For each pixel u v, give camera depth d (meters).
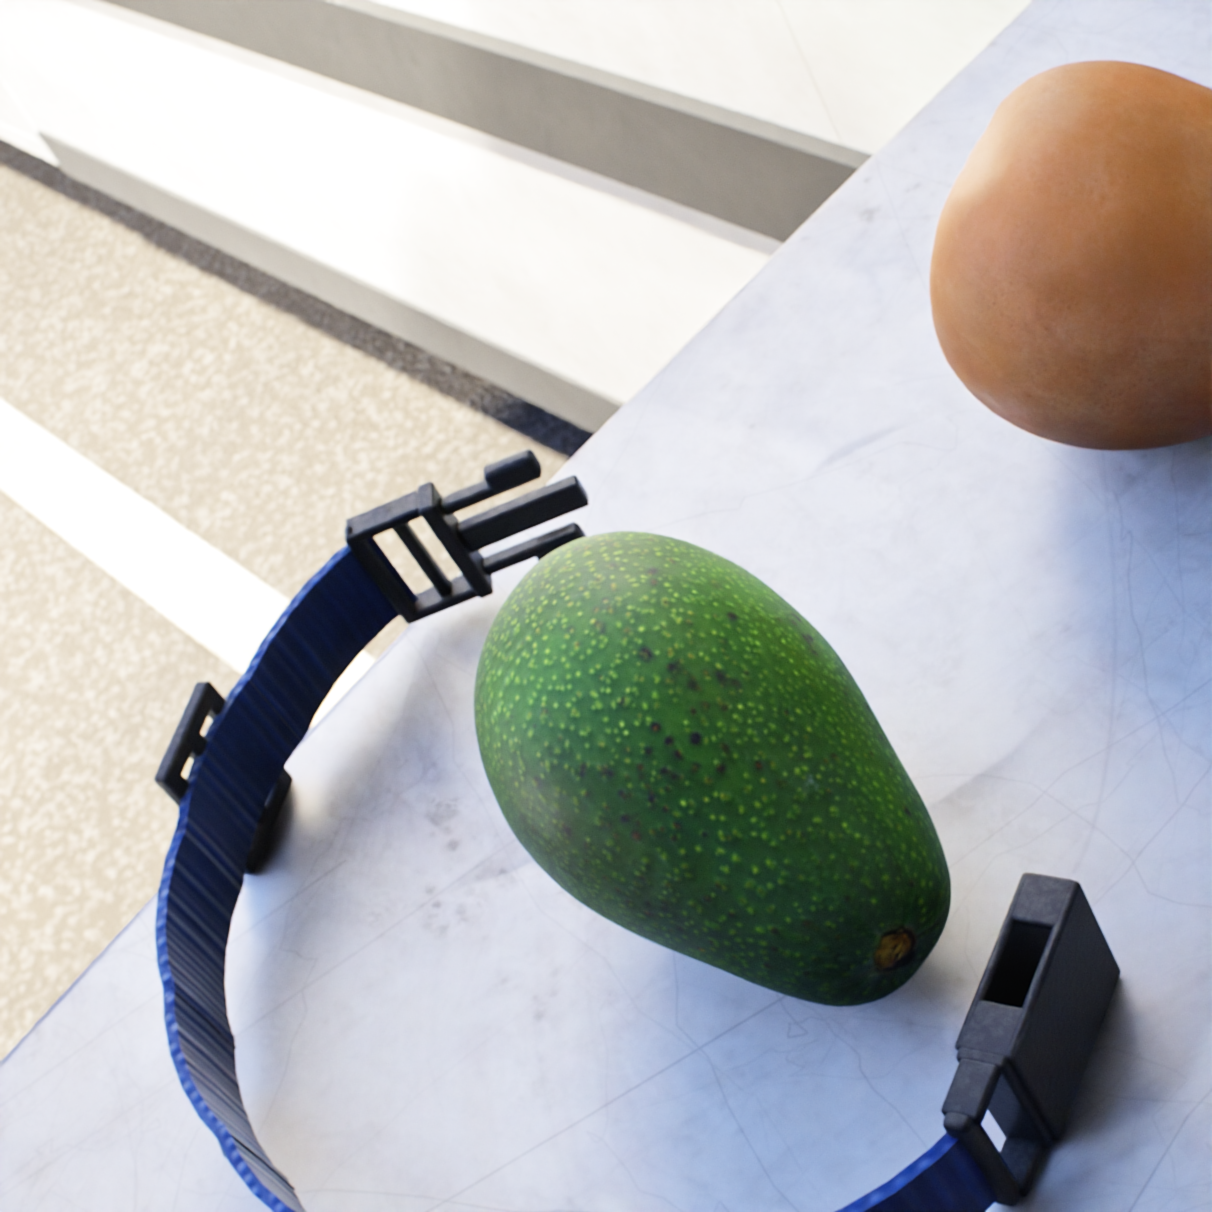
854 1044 0.351
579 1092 0.364
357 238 2.285
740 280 1.709
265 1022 0.396
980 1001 0.316
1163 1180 0.318
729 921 0.333
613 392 2.098
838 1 1.306
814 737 0.335
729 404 0.452
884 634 0.400
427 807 0.414
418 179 2.029
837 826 0.331
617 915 0.344
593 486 0.451
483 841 0.404
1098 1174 0.323
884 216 0.471
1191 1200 0.315
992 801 0.370
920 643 0.396
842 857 0.330
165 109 2.416
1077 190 0.357
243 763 0.414
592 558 0.350
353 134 2.057
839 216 0.476
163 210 2.727
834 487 0.427
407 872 0.406
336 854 0.415
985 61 0.492
